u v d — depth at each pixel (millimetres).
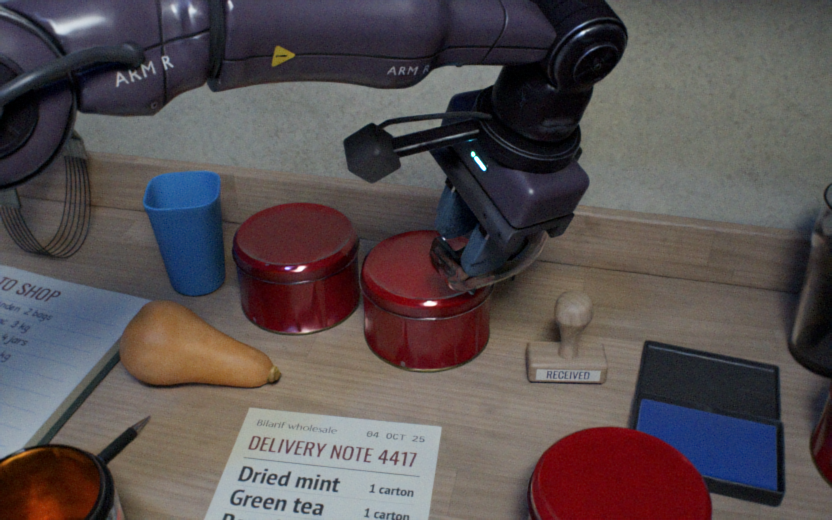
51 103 313
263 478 574
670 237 748
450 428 616
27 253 804
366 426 616
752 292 754
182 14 341
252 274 679
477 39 416
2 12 303
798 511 549
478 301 648
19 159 313
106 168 845
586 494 480
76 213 866
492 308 735
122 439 593
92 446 598
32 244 817
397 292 641
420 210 791
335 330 710
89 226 845
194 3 340
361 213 807
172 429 613
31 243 819
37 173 323
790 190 716
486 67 716
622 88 699
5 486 472
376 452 595
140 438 605
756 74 667
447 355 660
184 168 825
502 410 631
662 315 727
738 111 688
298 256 681
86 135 850
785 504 554
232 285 762
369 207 801
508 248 519
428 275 660
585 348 657
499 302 742
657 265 767
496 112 490
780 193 720
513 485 571
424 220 796
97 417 622
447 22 396
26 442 583
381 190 789
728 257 746
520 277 774
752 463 567
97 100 327
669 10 654
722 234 735
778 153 700
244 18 346
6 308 707
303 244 696
